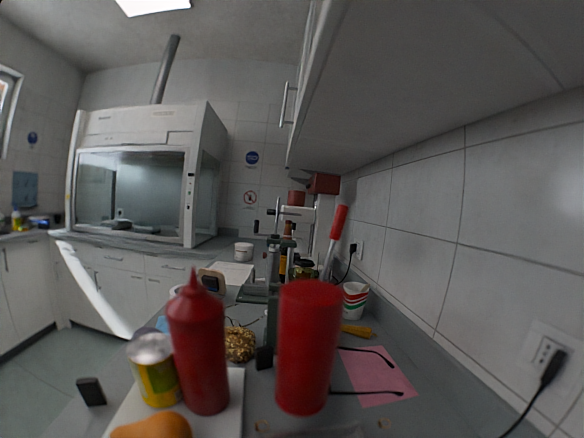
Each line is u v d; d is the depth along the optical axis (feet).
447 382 0.933
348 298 1.952
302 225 6.318
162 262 3.741
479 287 0.945
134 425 0.450
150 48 4.149
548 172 0.569
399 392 0.961
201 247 4.218
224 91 5.466
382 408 0.899
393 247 1.960
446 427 0.693
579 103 0.354
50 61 2.557
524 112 0.649
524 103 0.629
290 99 5.815
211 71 5.295
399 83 0.855
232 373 1.060
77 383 0.482
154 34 3.613
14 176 2.531
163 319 1.440
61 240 3.192
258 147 5.847
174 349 0.680
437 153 1.383
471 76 0.631
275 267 2.264
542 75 0.413
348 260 3.171
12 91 1.789
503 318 0.748
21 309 2.023
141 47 3.989
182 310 0.676
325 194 3.098
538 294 0.586
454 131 1.189
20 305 2.015
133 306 3.713
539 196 0.624
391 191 2.075
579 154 0.407
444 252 1.276
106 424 0.468
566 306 0.440
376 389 1.055
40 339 2.448
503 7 0.261
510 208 0.791
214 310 0.746
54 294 3.169
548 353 0.448
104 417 0.495
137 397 0.677
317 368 0.676
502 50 0.419
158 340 0.809
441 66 0.643
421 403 0.901
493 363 0.725
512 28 0.311
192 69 5.173
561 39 0.224
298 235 6.334
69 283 3.329
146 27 3.261
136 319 3.751
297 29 4.056
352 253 2.824
